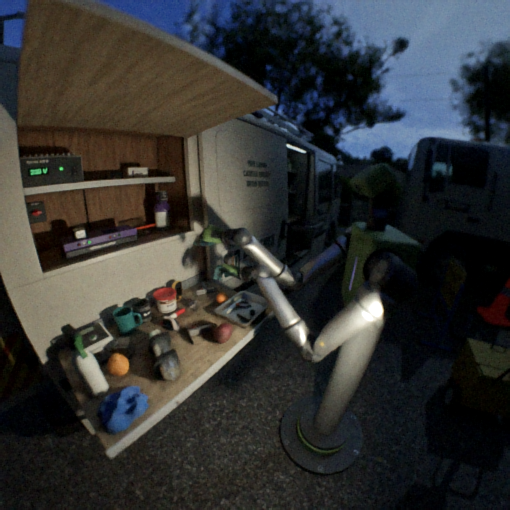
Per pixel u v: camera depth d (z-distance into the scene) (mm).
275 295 731
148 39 294
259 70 7365
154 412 472
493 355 992
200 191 1136
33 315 539
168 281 1053
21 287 500
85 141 839
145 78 423
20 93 302
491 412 851
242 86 550
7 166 425
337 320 576
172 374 567
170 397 526
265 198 1603
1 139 393
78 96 408
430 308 2376
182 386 568
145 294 947
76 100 421
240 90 574
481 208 2255
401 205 3459
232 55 6859
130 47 302
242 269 812
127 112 581
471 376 981
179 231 1127
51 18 175
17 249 484
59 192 799
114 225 1083
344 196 9646
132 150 1065
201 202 1154
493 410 843
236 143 1240
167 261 1026
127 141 1025
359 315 518
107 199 1017
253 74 7661
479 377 895
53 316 600
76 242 711
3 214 438
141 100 528
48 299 582
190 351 714
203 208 1141
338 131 8505
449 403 1040
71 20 194
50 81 312
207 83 508
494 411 839
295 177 2758
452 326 1910
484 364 944
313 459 904
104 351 632
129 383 548
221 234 843
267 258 848
